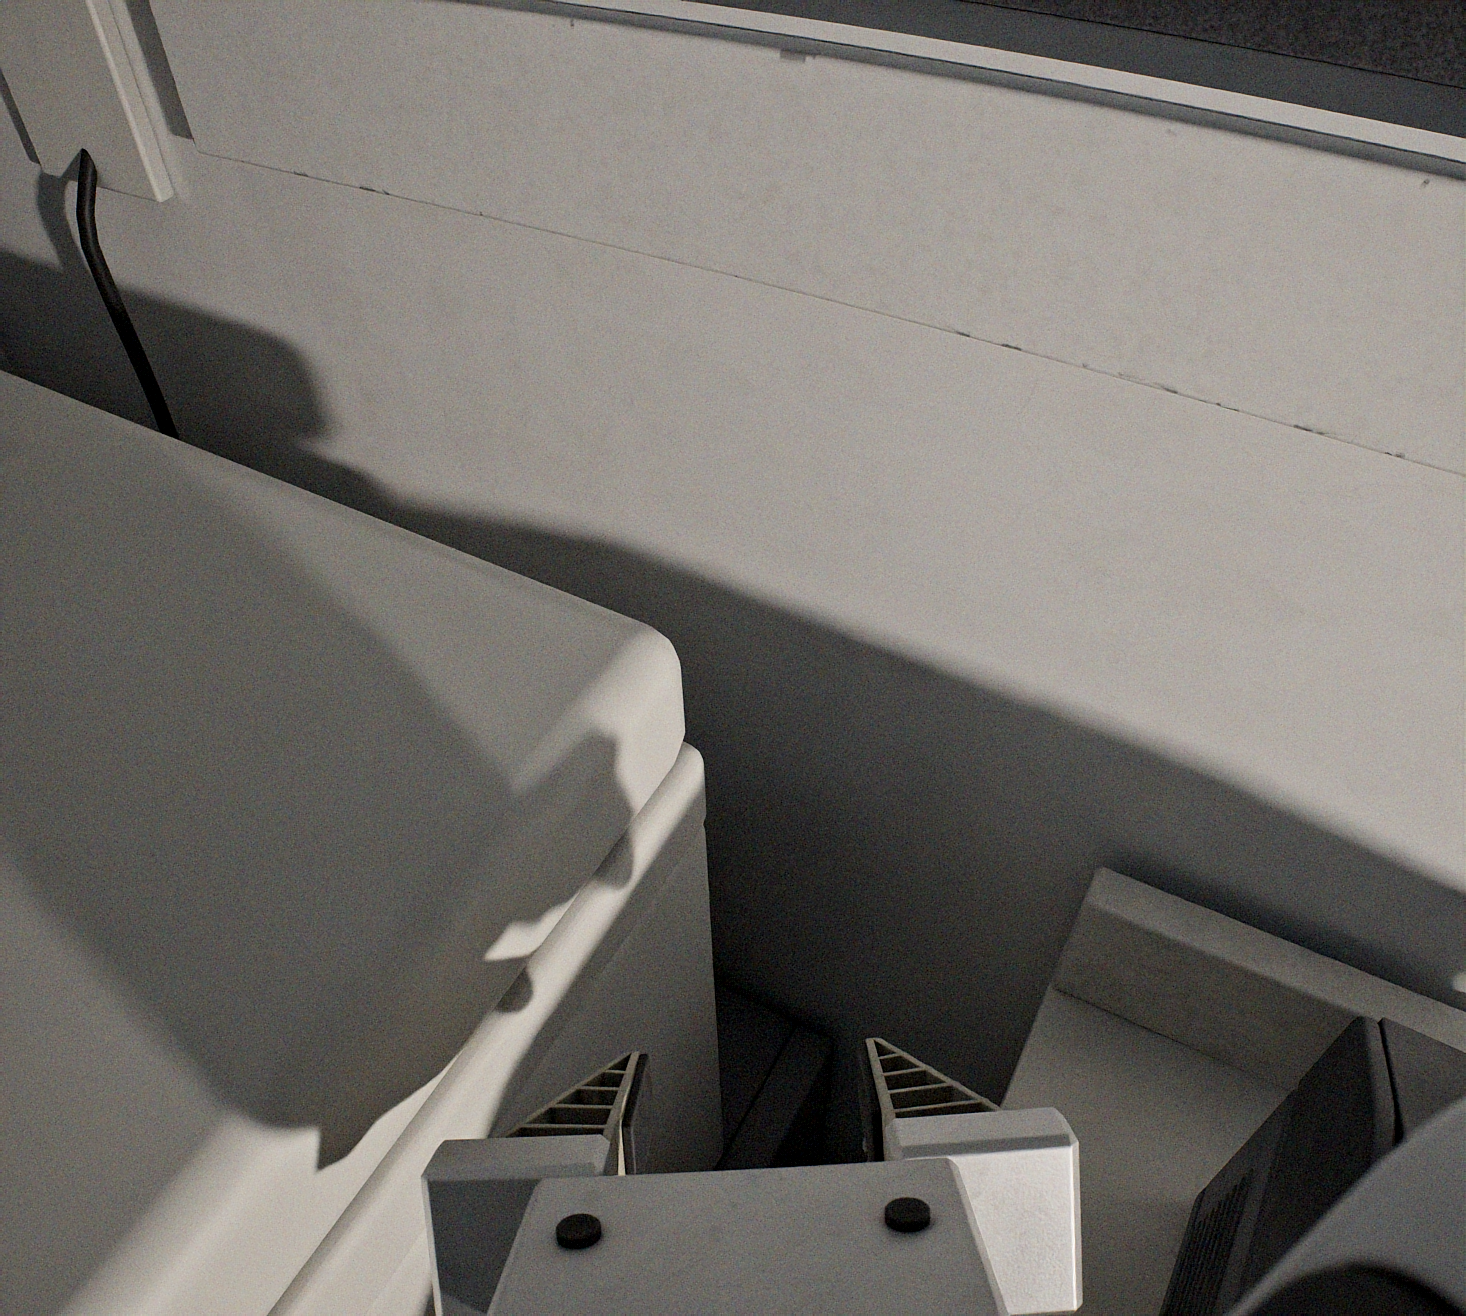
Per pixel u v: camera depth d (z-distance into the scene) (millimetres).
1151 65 224
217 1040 191
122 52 359
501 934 228
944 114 233
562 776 237
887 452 316
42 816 226
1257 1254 245
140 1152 177
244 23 312
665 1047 363
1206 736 324
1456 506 244
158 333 466
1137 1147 358
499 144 297
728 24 256
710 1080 436
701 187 275
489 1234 167
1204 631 301
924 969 490
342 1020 196
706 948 366
